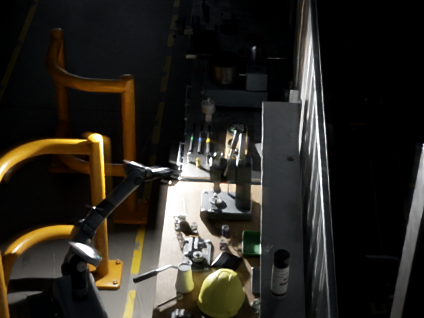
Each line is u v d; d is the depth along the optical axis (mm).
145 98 7519
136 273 6033
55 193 6612
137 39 8195
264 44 6471
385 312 4699
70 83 5842
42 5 8600
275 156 4618
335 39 4236
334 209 3355
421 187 1736
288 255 3782
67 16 8463
